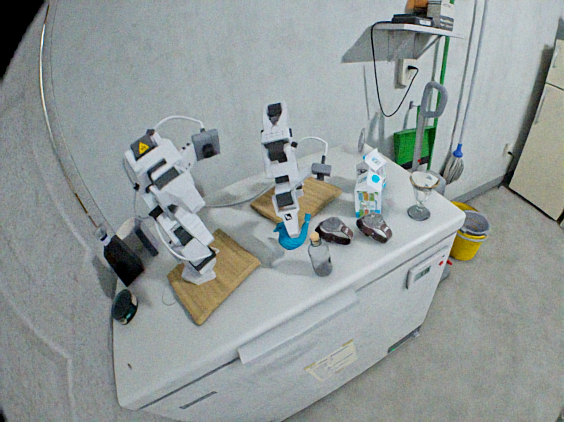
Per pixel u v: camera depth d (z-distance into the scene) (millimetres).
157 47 282
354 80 787
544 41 1229
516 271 1569
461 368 1123
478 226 1543
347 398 998
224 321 375
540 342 1212
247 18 410
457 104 1212
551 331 1258
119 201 444
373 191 521
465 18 813
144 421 302
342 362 776
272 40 511
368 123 967
